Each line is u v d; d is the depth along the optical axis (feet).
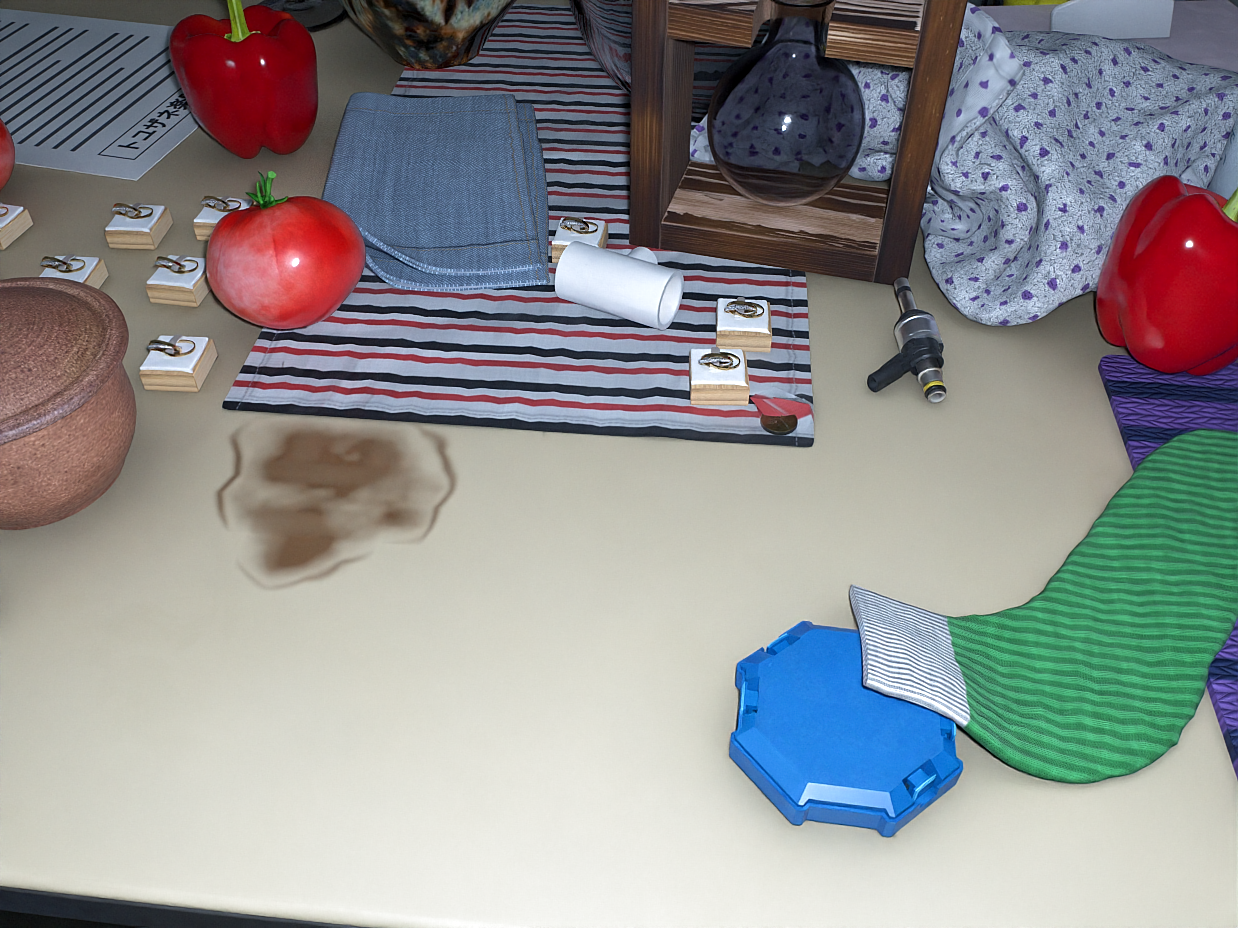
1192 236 1.520
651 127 1.799
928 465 1.568
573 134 2.273
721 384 1.635
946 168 1.773
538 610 1.379
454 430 1.620
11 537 1.466
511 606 1.384
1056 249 1.727
